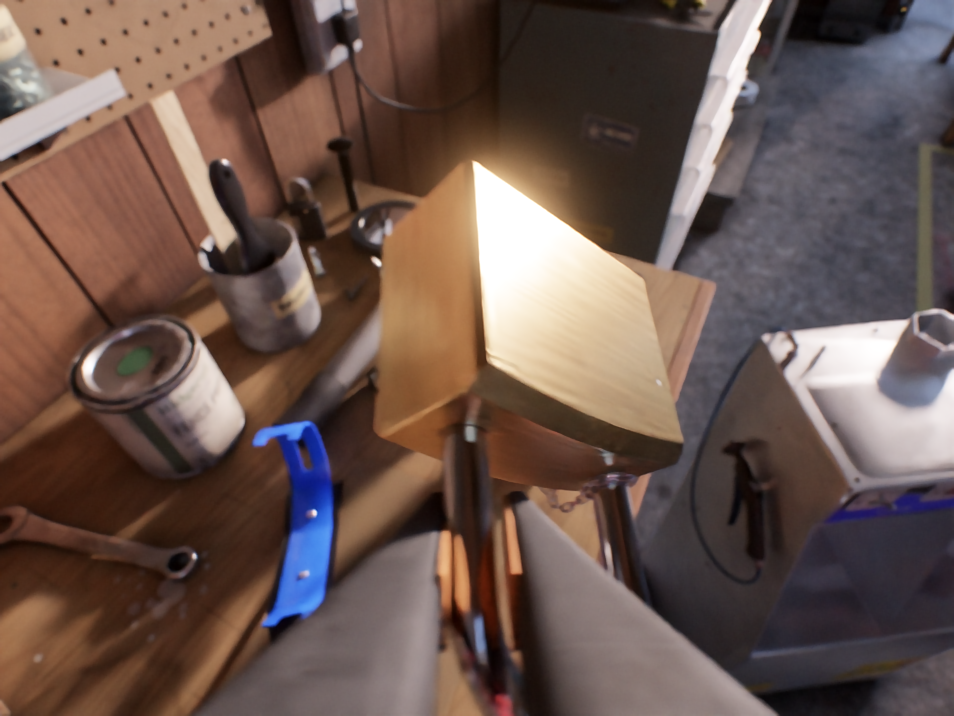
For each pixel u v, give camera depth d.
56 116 0.428
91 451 0.583
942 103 2.877
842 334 0.761
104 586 0.494
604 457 0.136
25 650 0.462
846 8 3.377
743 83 2.549
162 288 0.706
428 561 0.096
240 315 0.620
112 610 0.481
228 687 0.069
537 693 0.070
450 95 1.184
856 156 2.572
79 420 0.609
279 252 0.670
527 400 0.114
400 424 0.120
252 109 0.744
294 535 0.496
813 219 2.278
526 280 0.129
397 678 0.069
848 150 2.606
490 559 0.106
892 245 2.165
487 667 0.098
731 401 0.859
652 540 1.286
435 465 0.566
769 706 1.199
